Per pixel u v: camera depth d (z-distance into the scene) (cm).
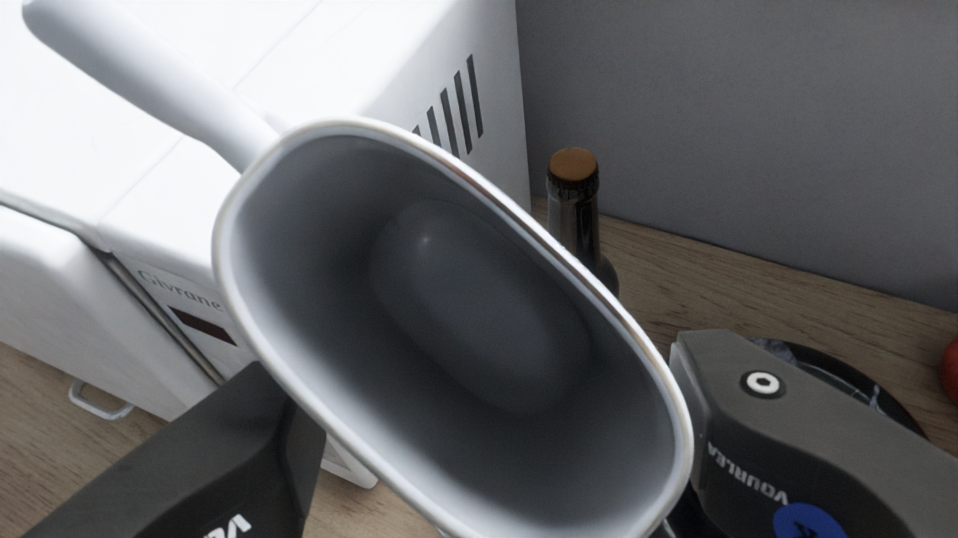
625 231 59.1
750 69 45.1
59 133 32.1
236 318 9.1
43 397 54.7
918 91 41.4
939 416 47.1
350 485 48.1
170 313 33.0
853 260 53.9
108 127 32.1
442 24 35.9
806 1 40.2
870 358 50.1
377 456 9.3
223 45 35.1
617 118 53.2
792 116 46.4
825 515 8.7
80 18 7.9
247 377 10.7
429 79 36.3
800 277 54.7
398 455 10.1
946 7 37.3
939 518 7.5
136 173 30.1
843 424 9.0
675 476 9.3
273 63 33.9
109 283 30.7
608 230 59.4
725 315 53.3
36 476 50.8
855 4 39.2
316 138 9.1
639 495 10.1
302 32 35.2
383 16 35.4
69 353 41.7
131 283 32.0
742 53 44.4
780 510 9.2
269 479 9.4
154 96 8.8
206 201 28.6
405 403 13.3
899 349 50.3
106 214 28.8
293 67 33.5
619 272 56.6
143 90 8.7
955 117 41.7
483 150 45.6
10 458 51.8
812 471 8.6
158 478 8.8
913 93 41.6
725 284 55.0
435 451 11.9
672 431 9.6
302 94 32.2
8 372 56.5
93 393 54.5
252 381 10.6
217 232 9.0
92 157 30.9
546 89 54.1
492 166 47.9
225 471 8.8
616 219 60.0
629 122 53.0
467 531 9.3
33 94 34.1
